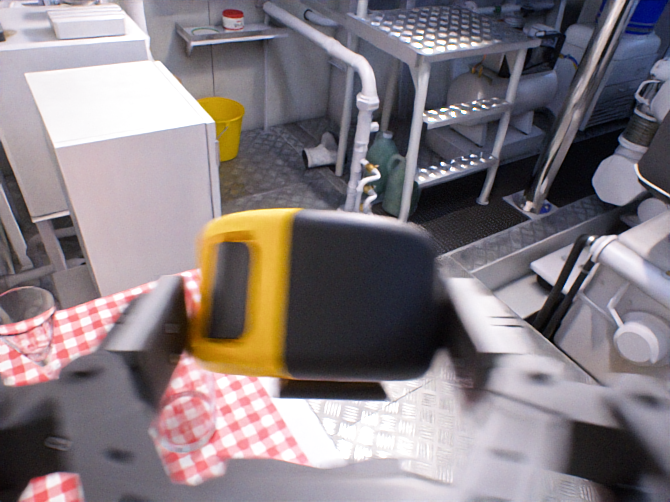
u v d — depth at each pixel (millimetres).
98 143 786
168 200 924
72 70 977
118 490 63
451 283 130
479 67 2627
